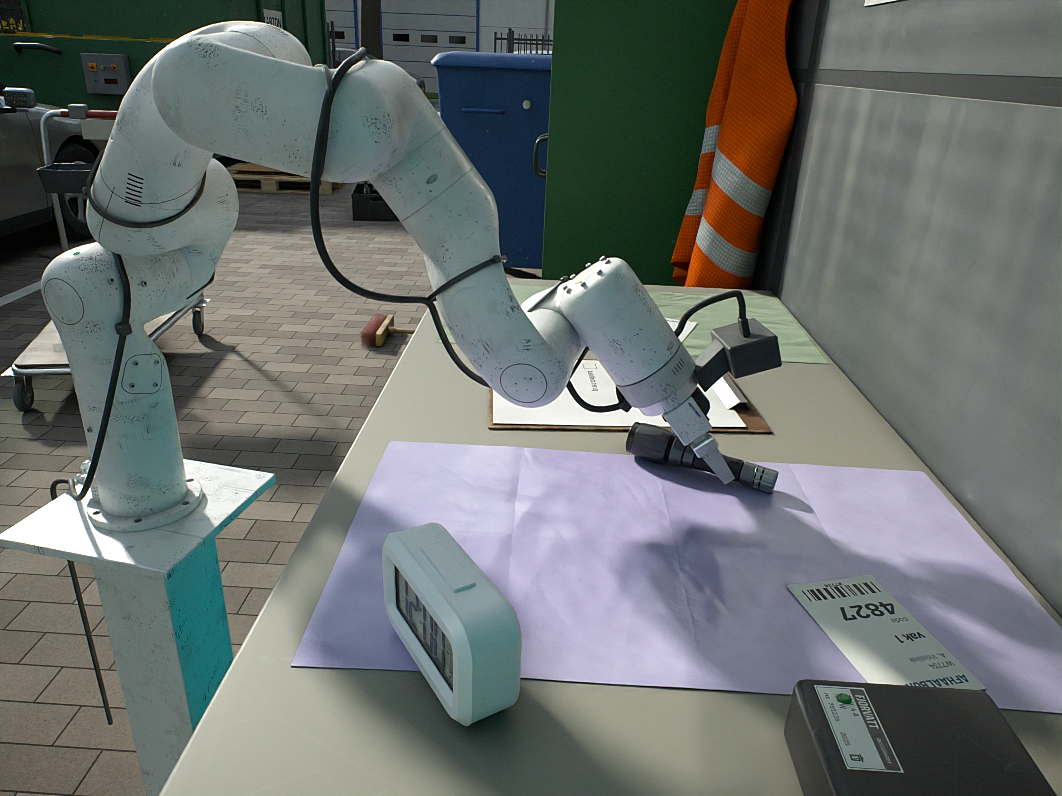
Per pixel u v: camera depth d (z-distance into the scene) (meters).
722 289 1.463
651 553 0.662
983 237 0.755
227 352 3.578
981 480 0.736
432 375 1.016
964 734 0.432
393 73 0.634
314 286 4.629
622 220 1.863
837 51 1.187
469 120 3.927
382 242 5.770
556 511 0.720
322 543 0.661
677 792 0.448
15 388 2.861
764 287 1.525
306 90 0.575
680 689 0.522
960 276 0.793
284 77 0.575
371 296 0.633
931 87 0.877
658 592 0.615
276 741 0.470
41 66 7.246
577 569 0.639
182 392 3.147
